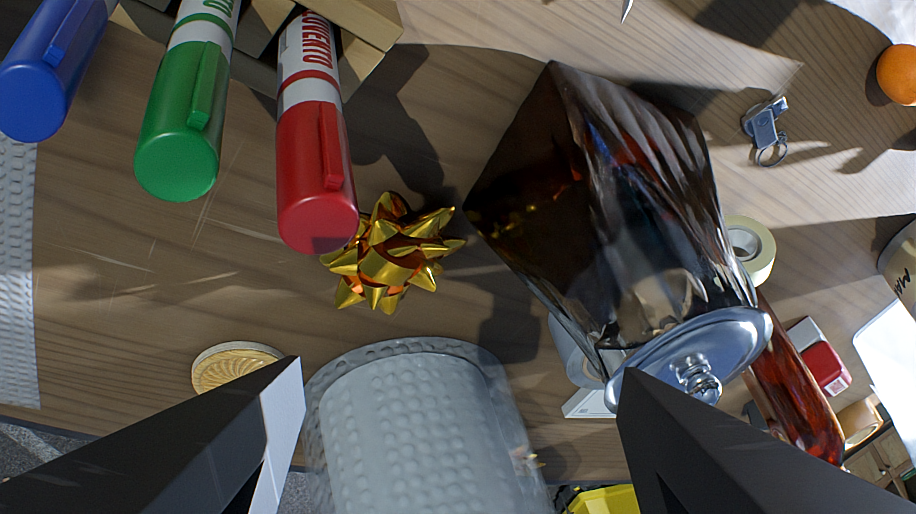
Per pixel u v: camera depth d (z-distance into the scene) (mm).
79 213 281
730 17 337
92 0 116
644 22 324
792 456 70
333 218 160
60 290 311
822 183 487
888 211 559
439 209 364
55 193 266
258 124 292
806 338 649
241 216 329
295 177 158
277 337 412
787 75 385
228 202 318
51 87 102
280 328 407
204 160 132
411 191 360
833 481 64
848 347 785
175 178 133
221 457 65
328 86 189
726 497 66
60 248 291
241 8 205
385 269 354
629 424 97
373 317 430
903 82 374
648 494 88
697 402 86
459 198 376
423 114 324
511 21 299
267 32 207
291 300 391
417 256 374
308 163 160
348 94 239
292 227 157
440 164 353
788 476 65
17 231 269
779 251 541
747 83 380
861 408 992
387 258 374
